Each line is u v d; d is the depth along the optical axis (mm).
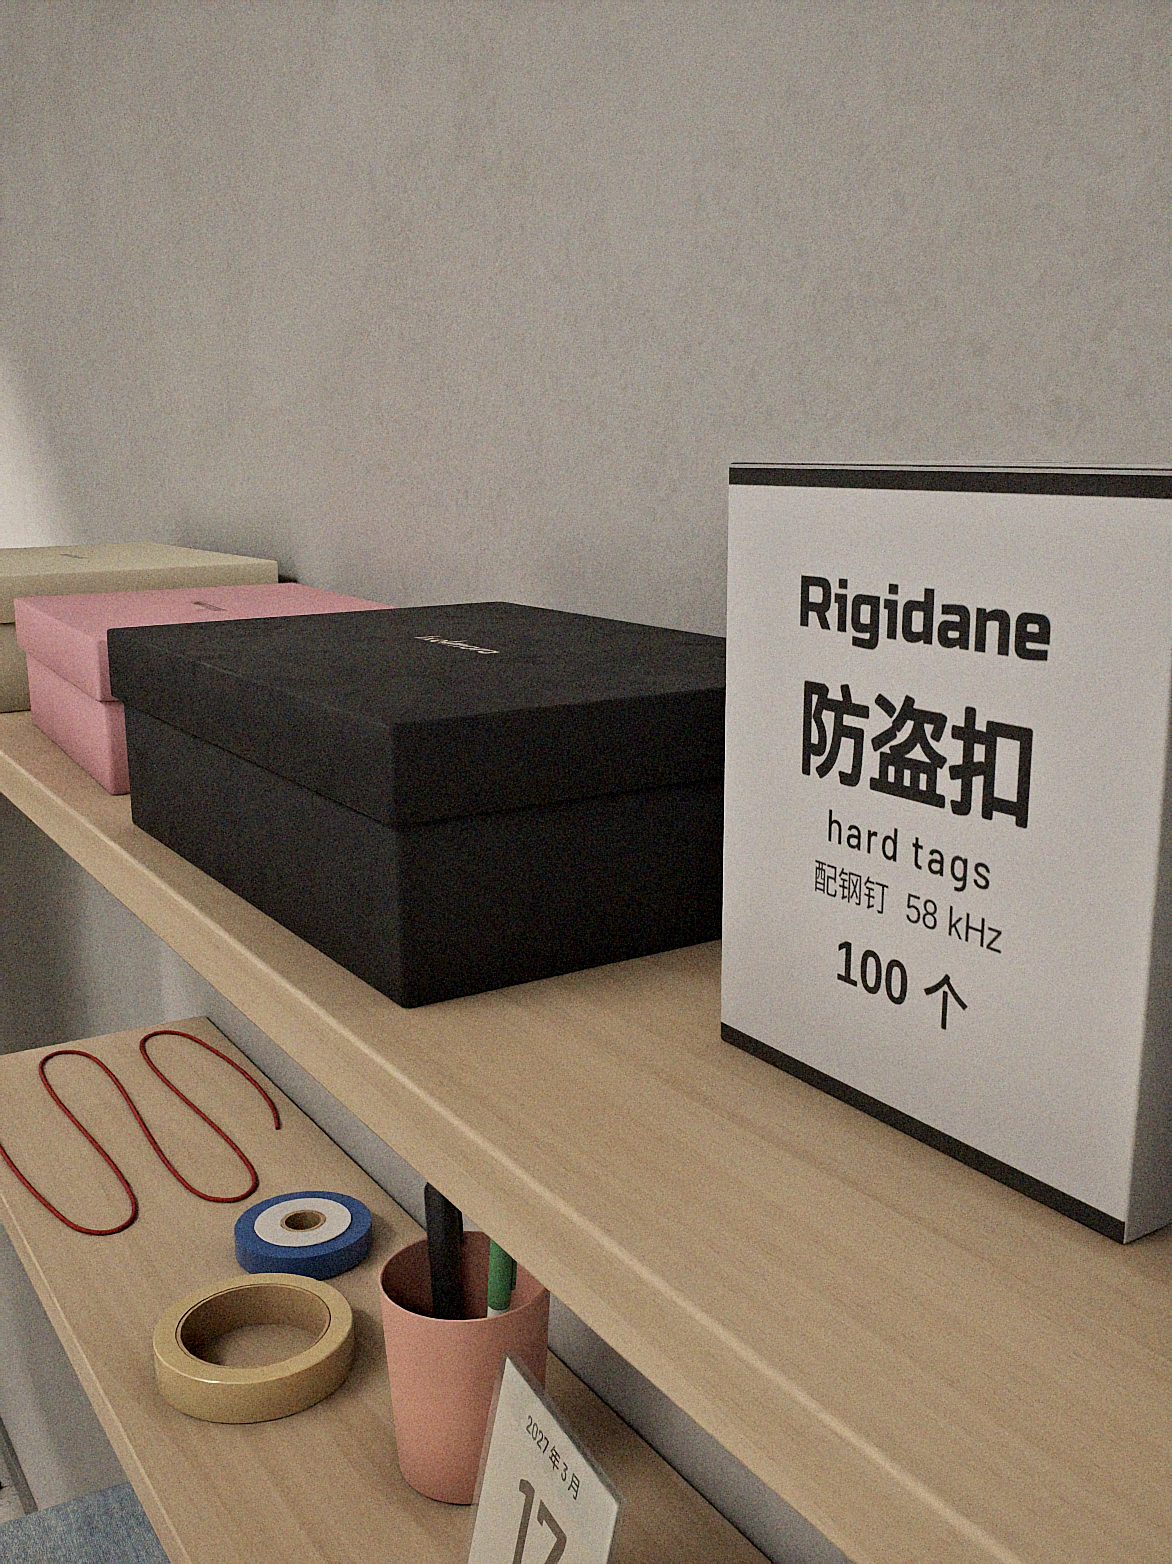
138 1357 804
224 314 1054
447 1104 363
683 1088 371
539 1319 685
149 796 609
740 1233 302
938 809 324
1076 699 289
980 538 304
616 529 665
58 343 1460
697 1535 669
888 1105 349
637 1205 314
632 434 645
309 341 931
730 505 370
